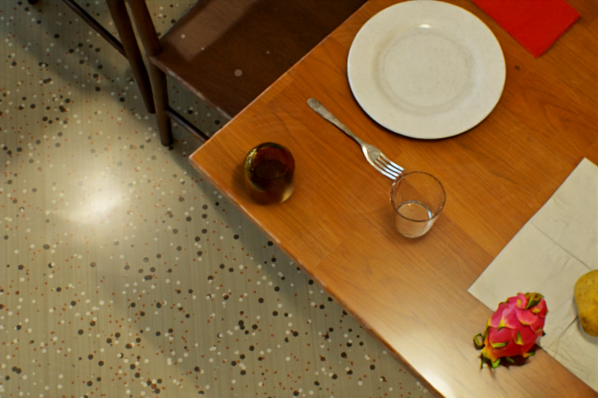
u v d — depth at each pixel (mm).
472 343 1752
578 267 1796
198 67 2260
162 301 2562
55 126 2724
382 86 1904
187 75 2253
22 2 2851
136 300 2564
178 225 2630
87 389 2489
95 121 2729
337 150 1873
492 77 1900
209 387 2490
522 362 1741
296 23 2296
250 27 2293
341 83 1919
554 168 1859
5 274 2588
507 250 1806
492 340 1705
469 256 1804
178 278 2582
